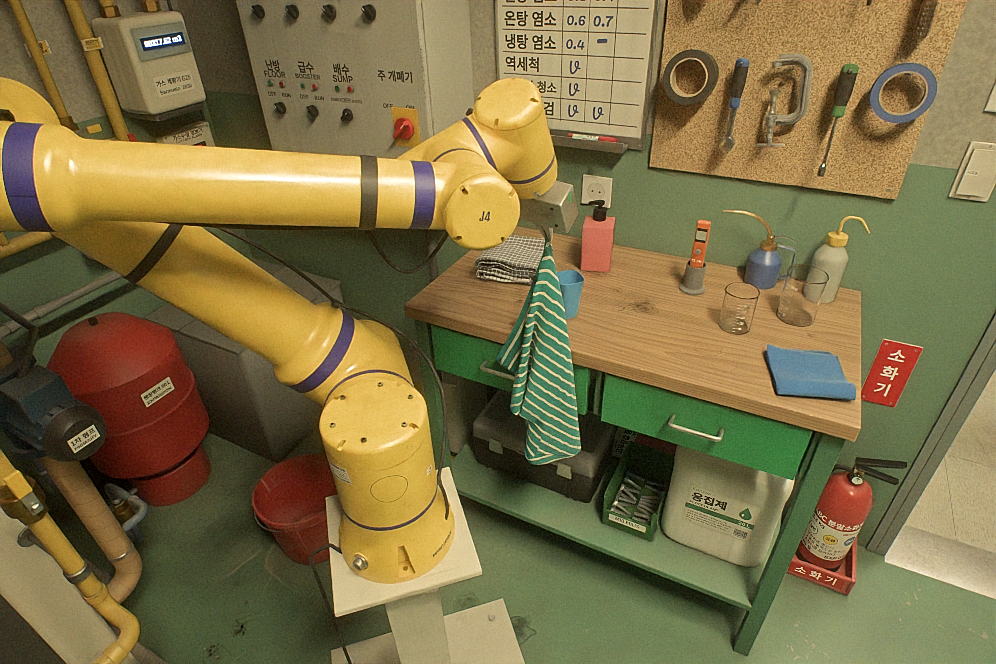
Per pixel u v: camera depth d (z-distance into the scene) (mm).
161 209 612
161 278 769
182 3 1940
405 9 1318
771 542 1570
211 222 650
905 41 1103
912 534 1816
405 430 802
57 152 558
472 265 1568
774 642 1559
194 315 827
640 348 1230
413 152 827
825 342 1226
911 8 1073
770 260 1375
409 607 1048
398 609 1041
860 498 1535
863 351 1473
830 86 1201
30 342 1030
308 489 1922
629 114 1429
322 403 945
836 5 1125
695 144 1393
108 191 583
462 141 812
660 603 1666
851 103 1199
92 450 1057
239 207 635
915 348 1405
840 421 1028
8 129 549
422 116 1448
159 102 1790
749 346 1223
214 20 1914
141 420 1749
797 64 1177
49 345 1853
